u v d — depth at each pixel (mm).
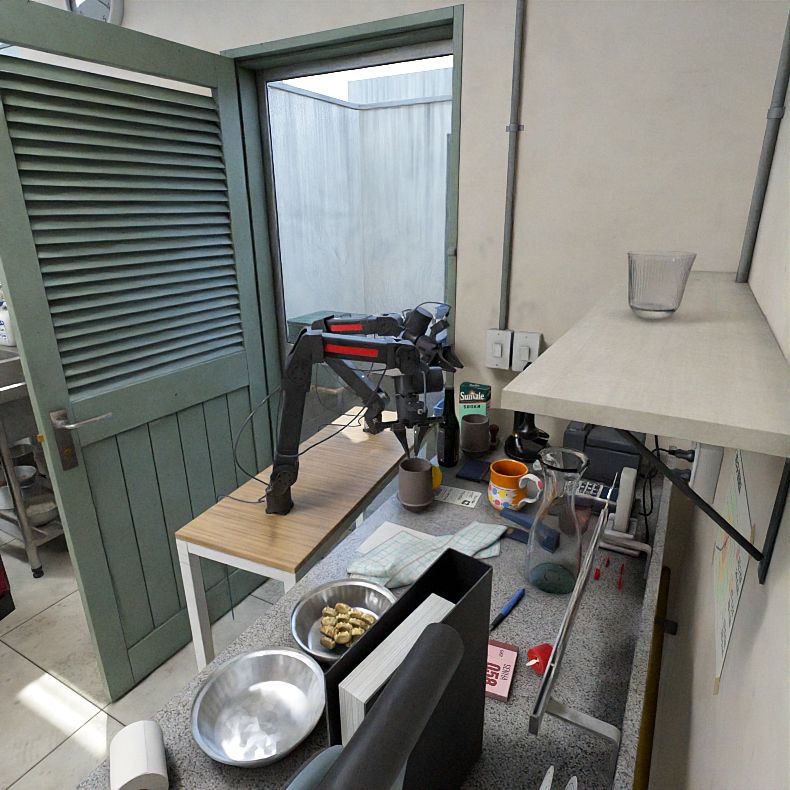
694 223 1310
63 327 1482
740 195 1249
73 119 1417
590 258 1448
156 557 1864
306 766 307
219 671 791
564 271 1491
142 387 1700
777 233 785
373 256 1927
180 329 1806
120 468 1689
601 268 1442
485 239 1572
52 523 2849
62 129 1403
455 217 1593
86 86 1440
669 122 1274
